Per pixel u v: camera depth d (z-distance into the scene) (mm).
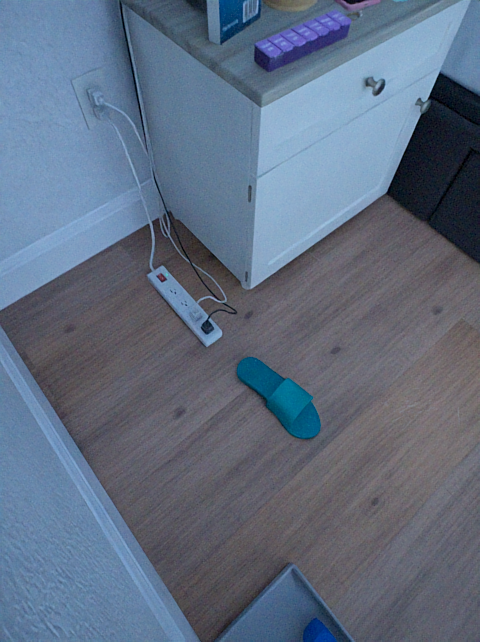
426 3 720
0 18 692
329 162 903
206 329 1037
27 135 857
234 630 794
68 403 1004
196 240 1246
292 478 930
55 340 1083
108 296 1149
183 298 1111
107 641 471
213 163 841
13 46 732
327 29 629
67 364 1052
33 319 1112
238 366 1030
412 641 793
